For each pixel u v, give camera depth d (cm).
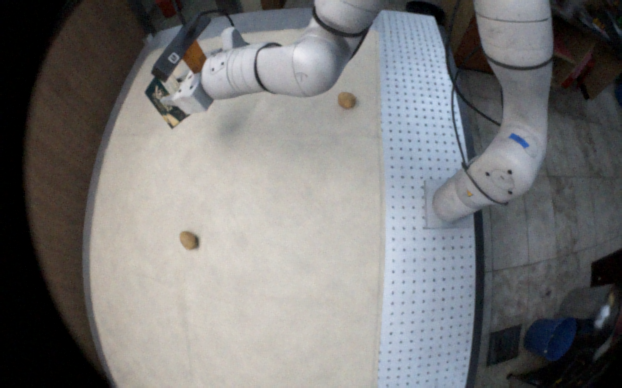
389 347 49.5
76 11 29.8
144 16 74.1
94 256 49.9
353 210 61.3
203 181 62.3
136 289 49.2
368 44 81.0
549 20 17.1
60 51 29.9
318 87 27.7
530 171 29.5
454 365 47.0
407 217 61.1
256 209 60.5
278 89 30.3
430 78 76.7
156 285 50.8
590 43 116.0
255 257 56.3
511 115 33.2
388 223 60.5
